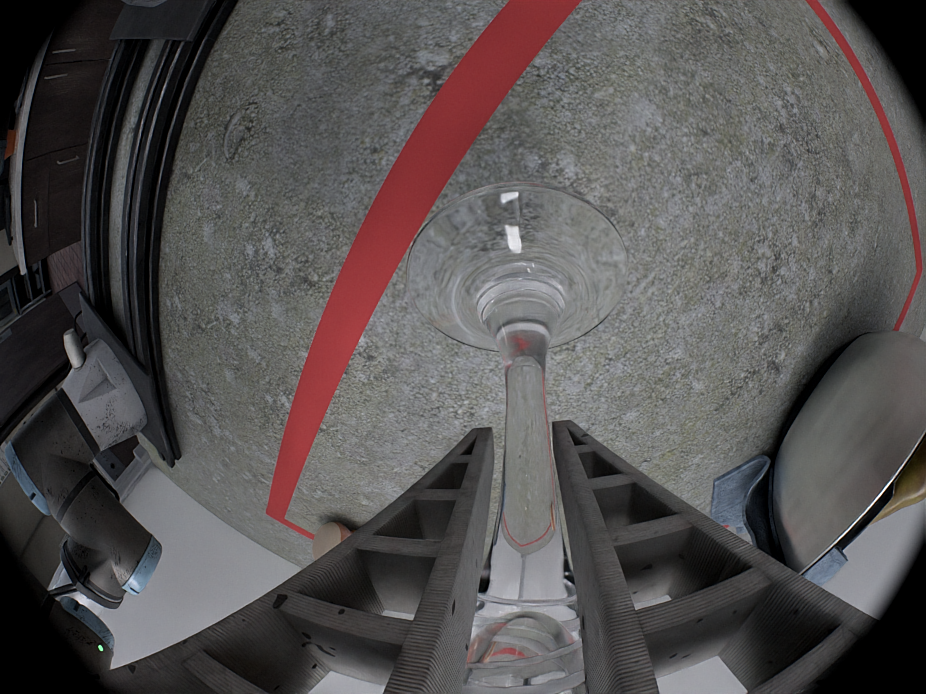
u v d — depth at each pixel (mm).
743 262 137
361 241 162
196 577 313
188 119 129
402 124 132
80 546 82
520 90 119
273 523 366
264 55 112
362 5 99
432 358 190
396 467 244
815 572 84
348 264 169
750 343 158
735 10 61
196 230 168
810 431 128
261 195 154
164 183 146
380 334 187
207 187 153
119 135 127
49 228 400
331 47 112
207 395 246
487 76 117
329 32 107
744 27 66
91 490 127
